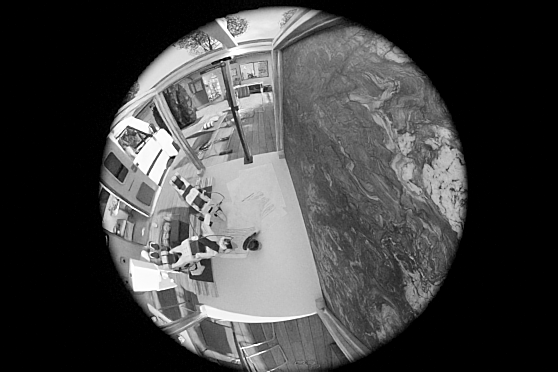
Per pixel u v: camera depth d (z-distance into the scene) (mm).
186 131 2984
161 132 1626
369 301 87
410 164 52
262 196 569
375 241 103
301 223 501
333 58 74
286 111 409
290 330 640
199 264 324
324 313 232
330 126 161
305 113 241
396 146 62
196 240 189
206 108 4344
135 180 871
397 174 68
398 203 71
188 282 861
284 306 310
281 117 491
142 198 1020
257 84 2409
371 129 85
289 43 126
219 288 335
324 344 438
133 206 831
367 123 87
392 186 77
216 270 379
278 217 516
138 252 665
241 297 324
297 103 269
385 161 80
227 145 2120
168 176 1825
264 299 327
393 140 63
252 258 422
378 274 88
